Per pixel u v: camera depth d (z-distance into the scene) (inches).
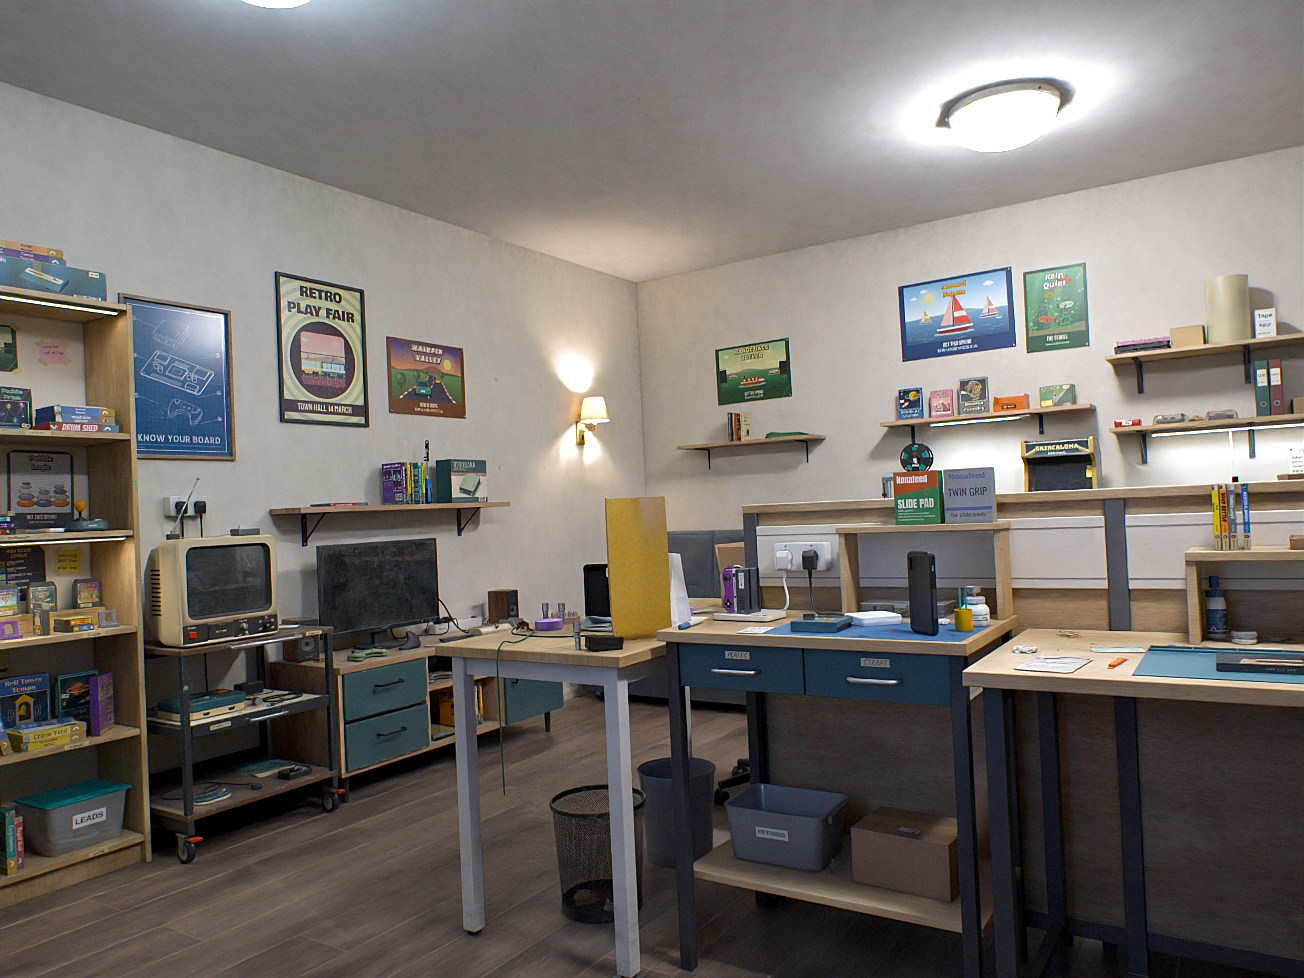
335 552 148.89
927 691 71.24
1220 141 157.63
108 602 120.34
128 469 117.28
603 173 160.27
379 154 147.33
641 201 175.79
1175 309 171.90
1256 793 73.70
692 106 135.00
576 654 82.64
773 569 96.57
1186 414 171.07
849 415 207.28
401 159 149.81
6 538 104.78
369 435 164.40
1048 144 155.83
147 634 129.85
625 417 231.77
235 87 122.45
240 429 143.44
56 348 120.46
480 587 185.87
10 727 110.94
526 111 134.12
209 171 141.12
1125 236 176.40
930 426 197.30
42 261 111.40
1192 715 76.14
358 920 96.53
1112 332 177.80
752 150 152.88
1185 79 132.87
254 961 88.31
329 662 133.09
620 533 88.66
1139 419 168.02
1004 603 80.33
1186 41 121.43
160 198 134.47
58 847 112.52
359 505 153.12
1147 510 77.86
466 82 124.26
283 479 149.38
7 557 114.50
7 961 90.27
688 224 191.44
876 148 154.37
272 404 148.36
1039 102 132.94
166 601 116.95
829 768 93.81
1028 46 121.10
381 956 88.29
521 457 198.20
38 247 111.19
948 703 70.36
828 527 93.17
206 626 118.23
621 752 81.57
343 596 149.76
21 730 107.09
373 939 91.97
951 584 86.47
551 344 208.61
